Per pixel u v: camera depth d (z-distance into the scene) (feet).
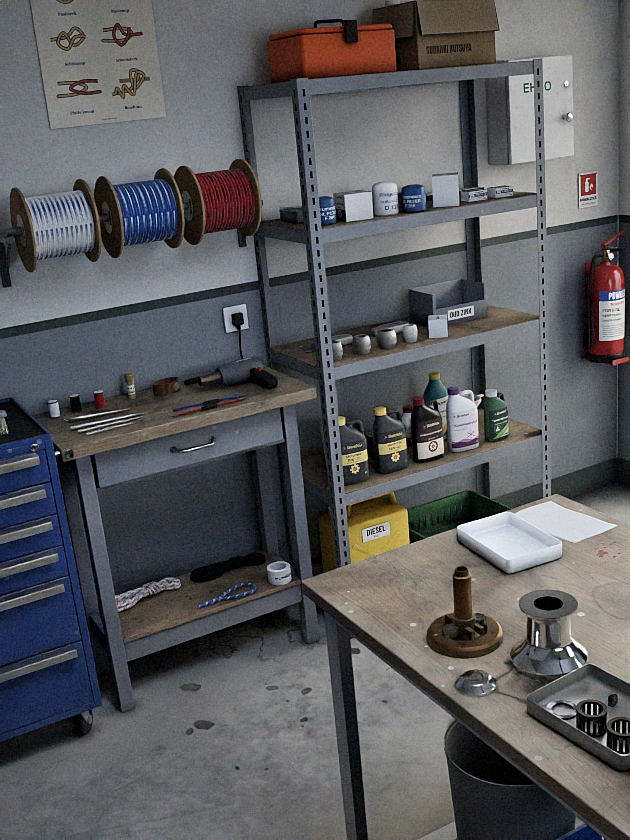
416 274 11.811
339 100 10.778
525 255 12.546
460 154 11.708
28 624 8.868
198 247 10.401
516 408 13.090
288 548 11.842
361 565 6.866
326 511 12.004
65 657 9.001
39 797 8.846
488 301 12.434
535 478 13.565
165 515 10.964
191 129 10.056
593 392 13.711
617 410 14.033
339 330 11.479
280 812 8.386
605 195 12.962
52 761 9.335
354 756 7.038
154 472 9.531
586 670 5.301
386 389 12.000
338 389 11.667
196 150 10.136
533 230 12.511
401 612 6.202
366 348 10.358
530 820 6.717
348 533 11.059
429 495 12.725
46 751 9.492
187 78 9.908
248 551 11.602
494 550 6.873
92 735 9.678
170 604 10.409
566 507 7.460
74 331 9.971
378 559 6.930
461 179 11.801
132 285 10.153
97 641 10.589
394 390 12.061
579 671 5.270
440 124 11.475
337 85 9.291
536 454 13.466
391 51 9.725
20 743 9.651
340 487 10.405
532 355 13.004
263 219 10.684
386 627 6.046
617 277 12.661
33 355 9.828
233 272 10.663
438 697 5.407
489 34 10.266
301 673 10.399
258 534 11.612
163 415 9.524
